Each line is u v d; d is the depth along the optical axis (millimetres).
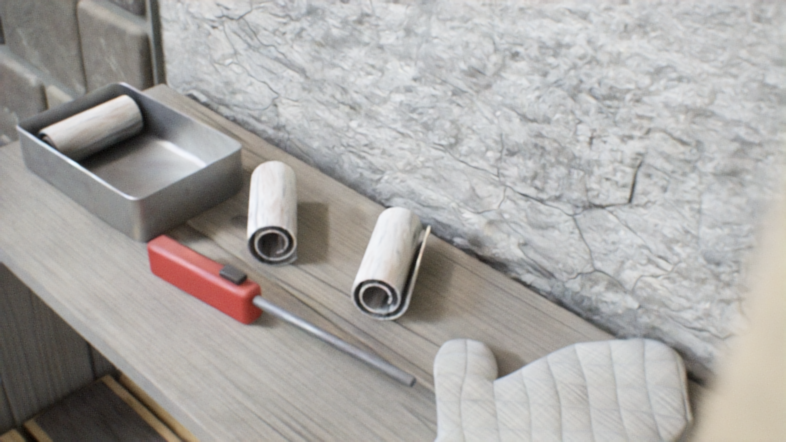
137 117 954
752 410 89
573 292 794
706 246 680
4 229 839
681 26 629
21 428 1113
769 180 629
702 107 642
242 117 1044
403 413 677
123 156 943
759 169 631
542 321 766
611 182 721
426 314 767
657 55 650
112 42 1136
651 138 684
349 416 672
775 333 84
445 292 792
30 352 1076
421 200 882
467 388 675
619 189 718
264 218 792
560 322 766
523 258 821
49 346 1095
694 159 665
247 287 733
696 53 627
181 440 1086
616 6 660
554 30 706
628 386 686
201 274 747
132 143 965
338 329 749
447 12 769
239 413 670
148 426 1100
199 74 1073
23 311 1044
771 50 590
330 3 861
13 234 833
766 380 86
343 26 861
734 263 670
